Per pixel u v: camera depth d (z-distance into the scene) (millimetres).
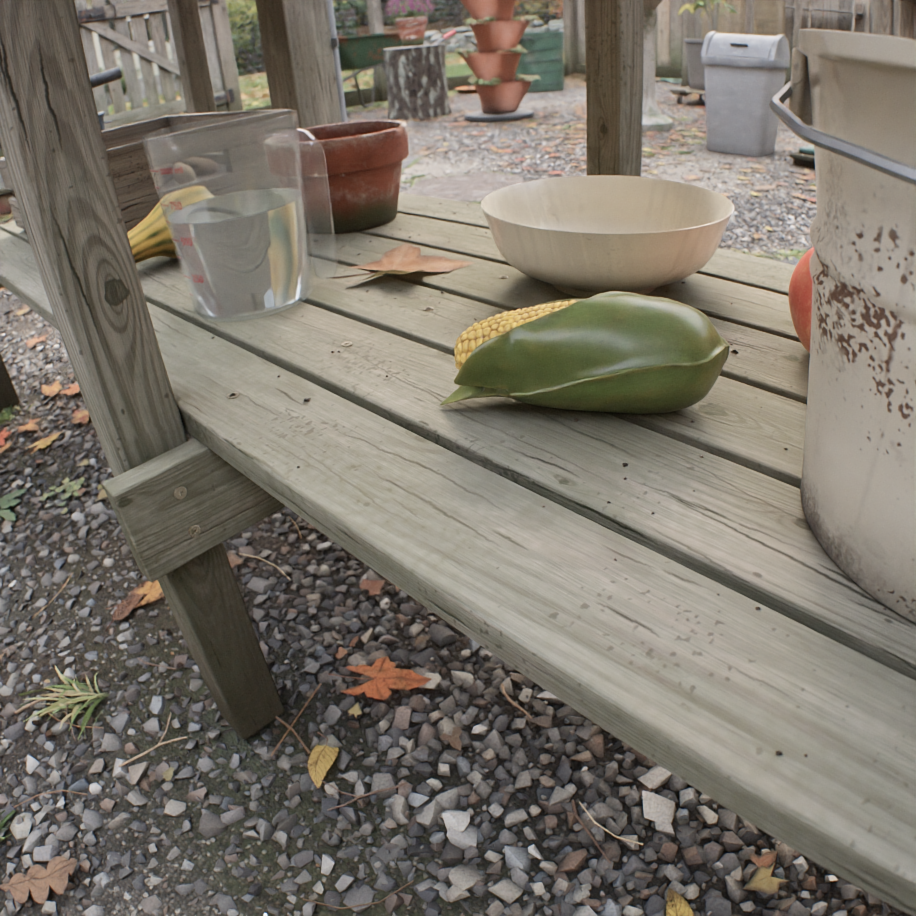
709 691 208
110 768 518
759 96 2397
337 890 432
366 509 305
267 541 766
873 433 205
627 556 266
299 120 1077
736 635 226
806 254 371
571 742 522
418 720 548
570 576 259
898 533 208
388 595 683
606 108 606
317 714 566
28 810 484
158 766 521
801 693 203
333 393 418
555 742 524
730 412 350
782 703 201
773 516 277
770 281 510
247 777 512
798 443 321
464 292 527
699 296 490
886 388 192
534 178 2305
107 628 651
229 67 4531
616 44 566
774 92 2407
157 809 489
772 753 186
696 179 2193
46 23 266
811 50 178
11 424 1063
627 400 330
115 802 491
